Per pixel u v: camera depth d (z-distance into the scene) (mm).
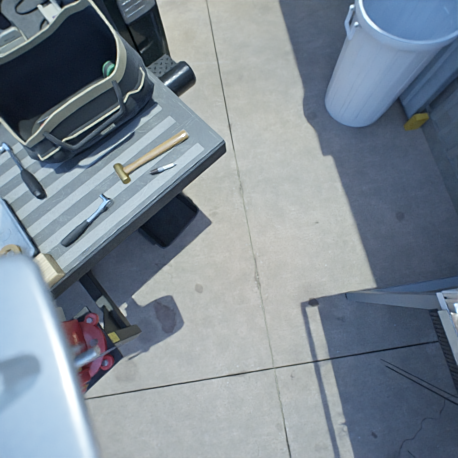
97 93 712
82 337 745
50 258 749
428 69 1559
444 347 770
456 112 1564
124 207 797
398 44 1192
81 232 772
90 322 776
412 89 1708
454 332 753
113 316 1110
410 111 1772
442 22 1366
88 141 747
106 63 845
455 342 746
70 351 224
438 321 776
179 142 837
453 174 1627
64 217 799
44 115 887
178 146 845
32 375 208
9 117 811
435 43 1167
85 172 837
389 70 1352
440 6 1354
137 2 882
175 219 1727
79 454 197
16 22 1035
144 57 1061
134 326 1154
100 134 788
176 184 813
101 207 774
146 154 818
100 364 749
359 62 1408
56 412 205
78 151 831
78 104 700
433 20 1408
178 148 843
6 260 240
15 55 707
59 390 209
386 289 1340
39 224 796
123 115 788
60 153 759
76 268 756
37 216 804
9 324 225
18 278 235
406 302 976
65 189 824
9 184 839
